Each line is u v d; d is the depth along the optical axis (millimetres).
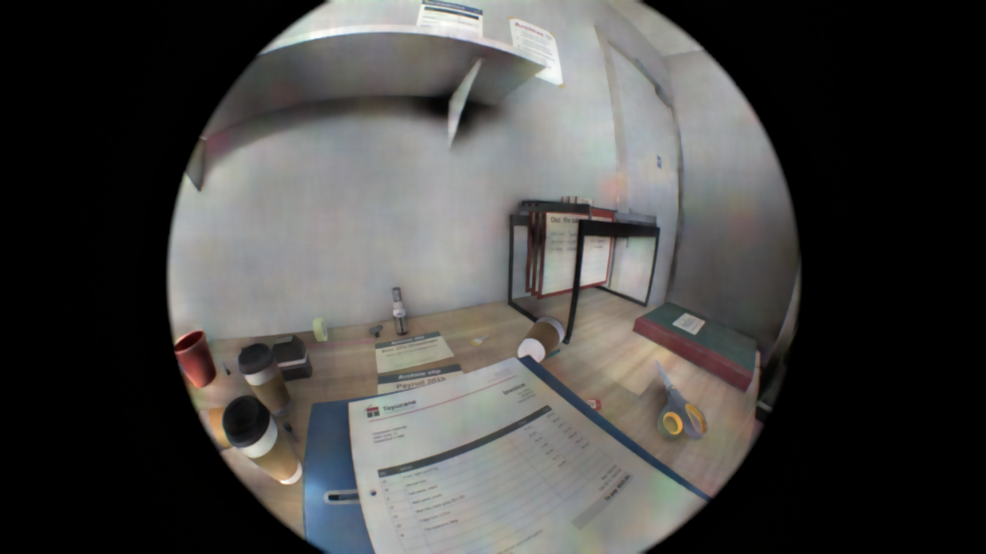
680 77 795
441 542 67
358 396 279
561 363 374
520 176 603
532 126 572
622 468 109
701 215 1111
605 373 332
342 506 78
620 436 145
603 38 549
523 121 556
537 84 534
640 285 1100
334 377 309
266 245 361
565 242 559
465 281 619
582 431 157
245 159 268
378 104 390
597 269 650
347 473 108
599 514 77
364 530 65
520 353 361
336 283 469
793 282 397
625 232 425
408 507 91
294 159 342
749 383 162
